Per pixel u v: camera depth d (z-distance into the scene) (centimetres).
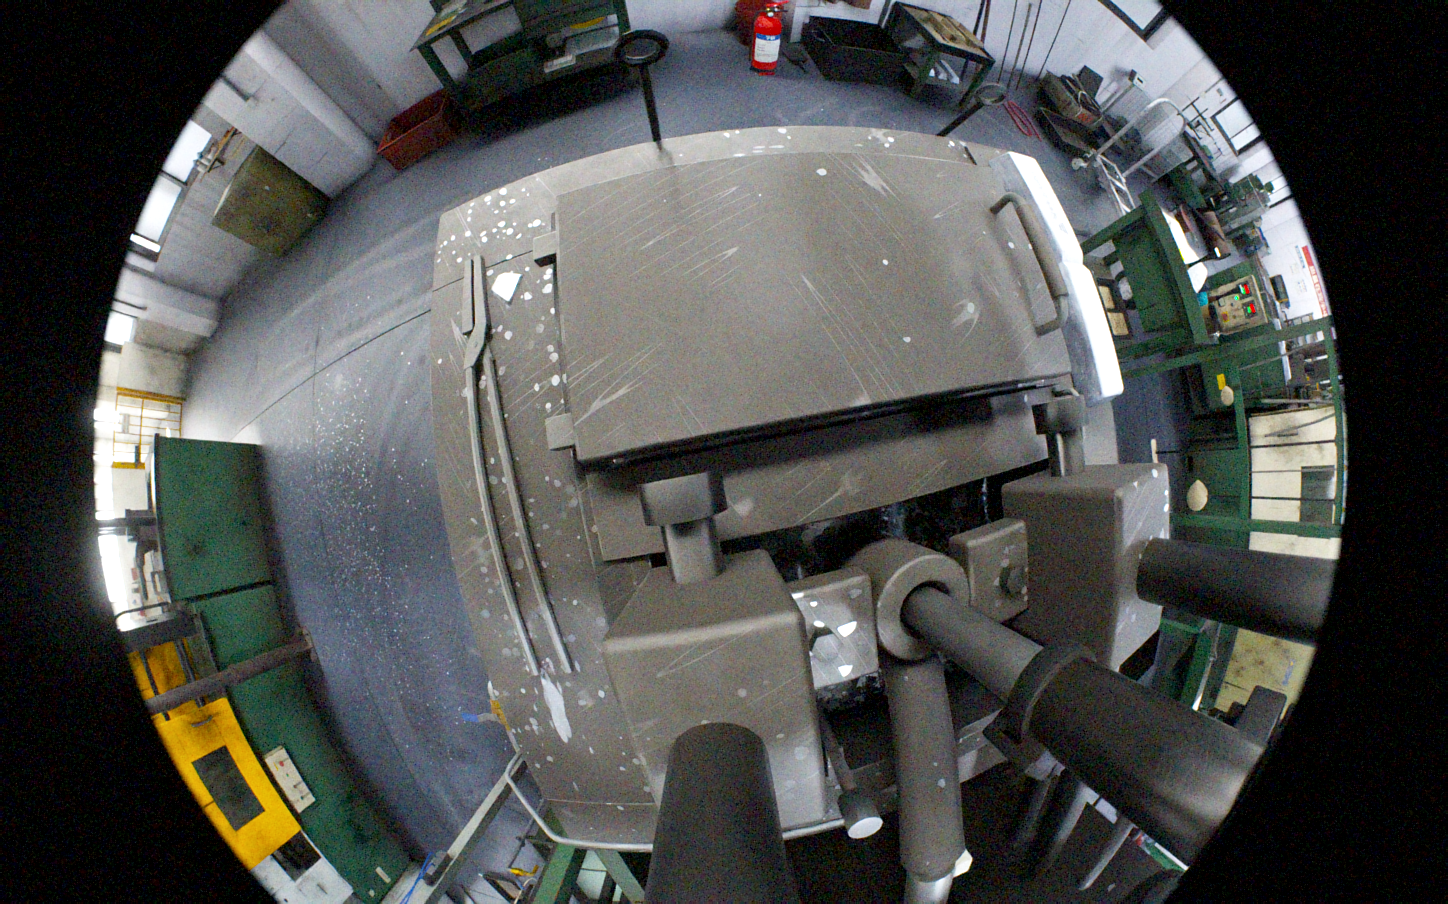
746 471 36.6
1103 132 150.3
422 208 148.6
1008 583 29.5
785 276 33.8
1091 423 38.7
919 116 151.4
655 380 33.5
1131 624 18.3
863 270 33.9
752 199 34.1
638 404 33.4
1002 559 30.9
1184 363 74.7
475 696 140.0
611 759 37.9
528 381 39.4
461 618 141.4
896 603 30.8
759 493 36.5
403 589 141.6
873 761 36.4
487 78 121.6
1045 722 11.5
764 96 150.9
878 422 36.8
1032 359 33.7
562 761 37.8
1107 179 125.0
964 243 34.1
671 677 18.3
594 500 36.4
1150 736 5.4
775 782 18.1
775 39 125.2
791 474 36.6
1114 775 5.9
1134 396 146.2
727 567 30.1
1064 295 28.4
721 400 33.4
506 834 136.0
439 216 148.3
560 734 38.0
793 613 18.8
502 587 37.6
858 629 30.7
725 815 11.1
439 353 39.6
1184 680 63.6
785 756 18.1
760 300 33.7
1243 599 6.6
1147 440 145.3
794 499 36.5
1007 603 30.8
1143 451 145.1
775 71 151.9
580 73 152.0
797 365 33.5
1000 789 39.8
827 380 33.5
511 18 104.5
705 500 27.0
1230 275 68.2
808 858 40.8
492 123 150.7
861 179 34.3
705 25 149.8
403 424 144.4
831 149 40.7
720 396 33.4
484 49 113.1
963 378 33.6
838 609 30.8
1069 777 20.7
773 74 151.1
